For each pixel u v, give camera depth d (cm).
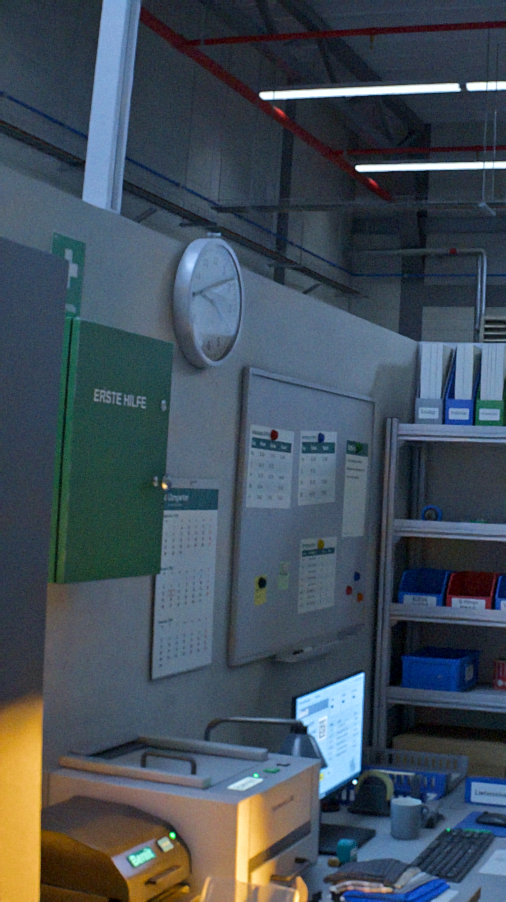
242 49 940.9
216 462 302.4
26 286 149.6
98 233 249.6
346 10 906.9
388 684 413.3
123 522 228.6
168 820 206.8
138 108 788.3
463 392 429.7
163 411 244.5
